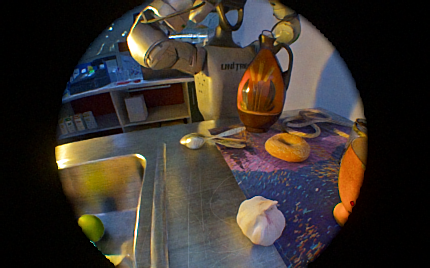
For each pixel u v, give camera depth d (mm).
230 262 125
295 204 176
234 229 155
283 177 221
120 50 10426
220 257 130
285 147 248
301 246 130
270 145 267
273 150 258
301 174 224
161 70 1330
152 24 200
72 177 270
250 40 1711
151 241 141
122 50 10478
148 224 159
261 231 121
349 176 110
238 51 425
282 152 246
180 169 248
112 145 328
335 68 804
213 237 148
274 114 300
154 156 280
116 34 7341
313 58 957
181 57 298
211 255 132
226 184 215
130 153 292
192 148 301
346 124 375
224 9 372
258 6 1358
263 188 204
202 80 446
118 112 1376
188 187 212
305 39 967
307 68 1038
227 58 403
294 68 1168
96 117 1770
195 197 196
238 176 227
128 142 338
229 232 152
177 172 241
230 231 153
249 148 296
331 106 913
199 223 163
